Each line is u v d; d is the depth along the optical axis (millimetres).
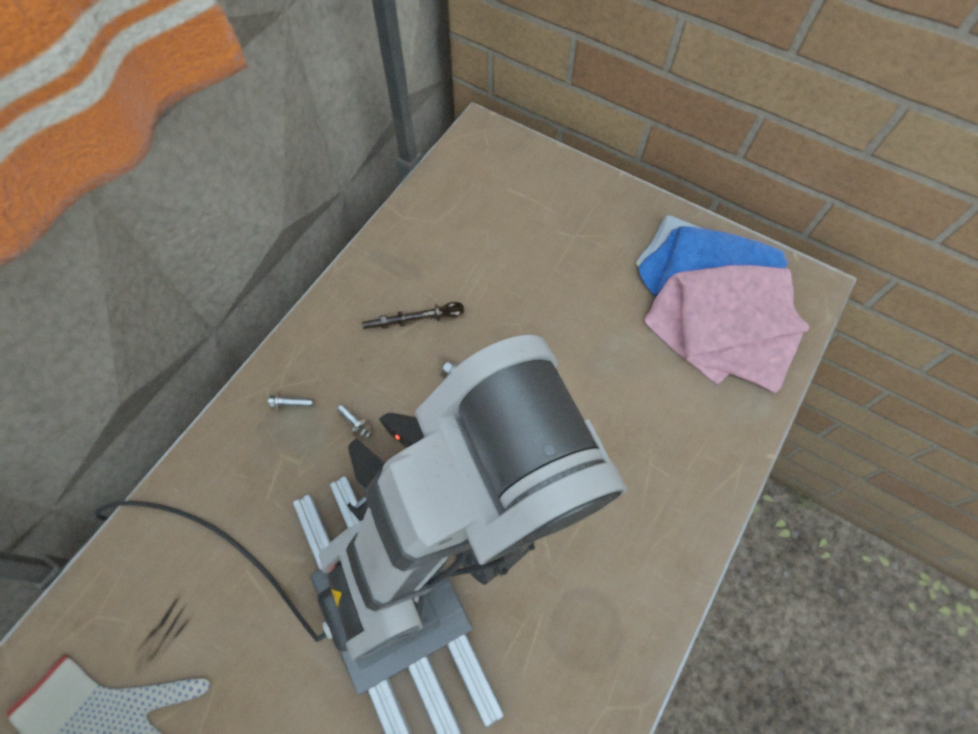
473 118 958
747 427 746
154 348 757
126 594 671
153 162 640
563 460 290
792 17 648
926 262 790
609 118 887
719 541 691
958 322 836
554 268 842
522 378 308
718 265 794
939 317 847
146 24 293
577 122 927
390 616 468
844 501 1383
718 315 757
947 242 753
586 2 763
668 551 686
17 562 625
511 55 895
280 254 901
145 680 636
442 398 328
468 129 948
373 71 851
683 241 800
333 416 755
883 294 868
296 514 705
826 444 1243
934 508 1213
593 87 860
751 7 662
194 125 661
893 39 613
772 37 675
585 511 300
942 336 870
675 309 784
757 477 721
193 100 649
